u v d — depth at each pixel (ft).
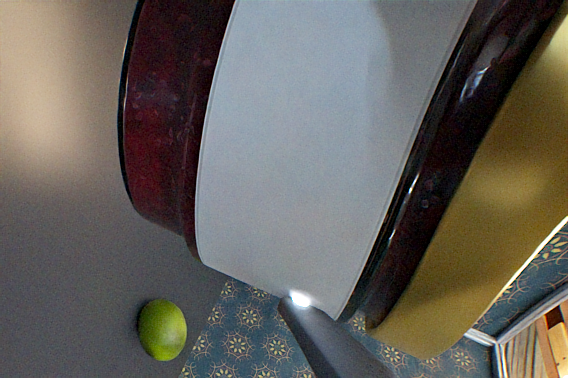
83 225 1.044
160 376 2.426
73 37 0.783
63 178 0.900
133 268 1.455
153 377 2.270
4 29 0.645
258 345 3.290
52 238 0.936
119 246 1.286
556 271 3.154
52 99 0.783
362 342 3.464
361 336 3.504
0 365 0.911
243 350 3.238
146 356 1.992
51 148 0.828
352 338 0.324
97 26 0.838
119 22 0.903
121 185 1.166
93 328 1.305
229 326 3.366
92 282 1.194
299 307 0.347
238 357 3.190
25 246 0.855
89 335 1.295
